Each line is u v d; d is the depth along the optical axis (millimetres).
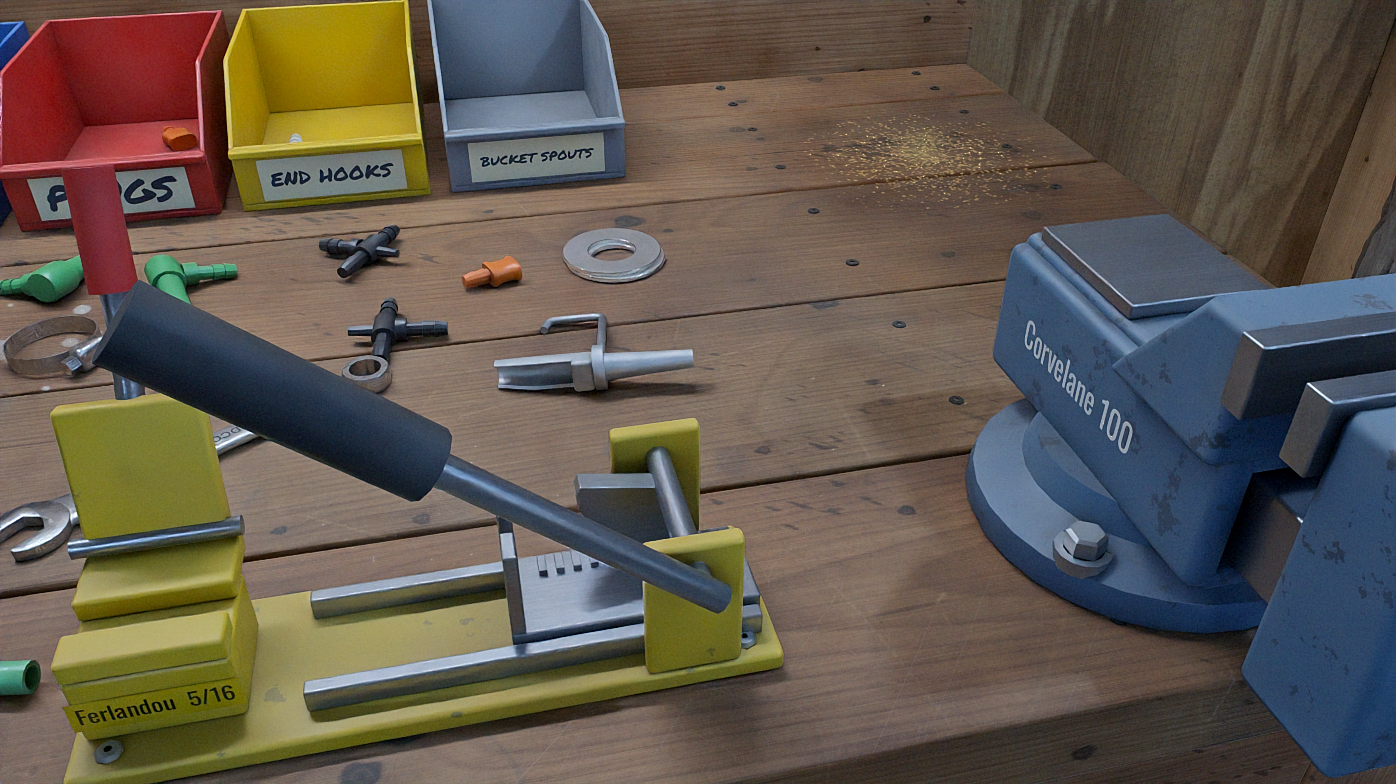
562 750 345
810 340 548
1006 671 372
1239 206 1201
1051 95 1069
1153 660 377
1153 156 1137
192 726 341
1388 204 649
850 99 839
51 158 699
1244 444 322
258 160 652
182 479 350
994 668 373
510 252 626
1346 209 1204
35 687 362
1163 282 396
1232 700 376
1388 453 259
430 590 383
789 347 542
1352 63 1131
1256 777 472
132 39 747
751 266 613
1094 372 396
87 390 508
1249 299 315
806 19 865
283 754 338
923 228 654
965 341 548
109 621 343
